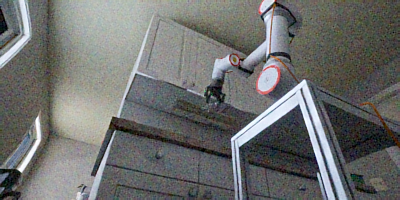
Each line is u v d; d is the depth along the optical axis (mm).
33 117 2847
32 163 3574
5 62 1773
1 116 2051
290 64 832
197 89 1692
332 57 2559
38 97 2781
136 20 2256
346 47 2443
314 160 945
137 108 1758
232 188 994
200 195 905
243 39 2401
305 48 2474
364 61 2587
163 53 1746
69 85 3030
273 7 951
